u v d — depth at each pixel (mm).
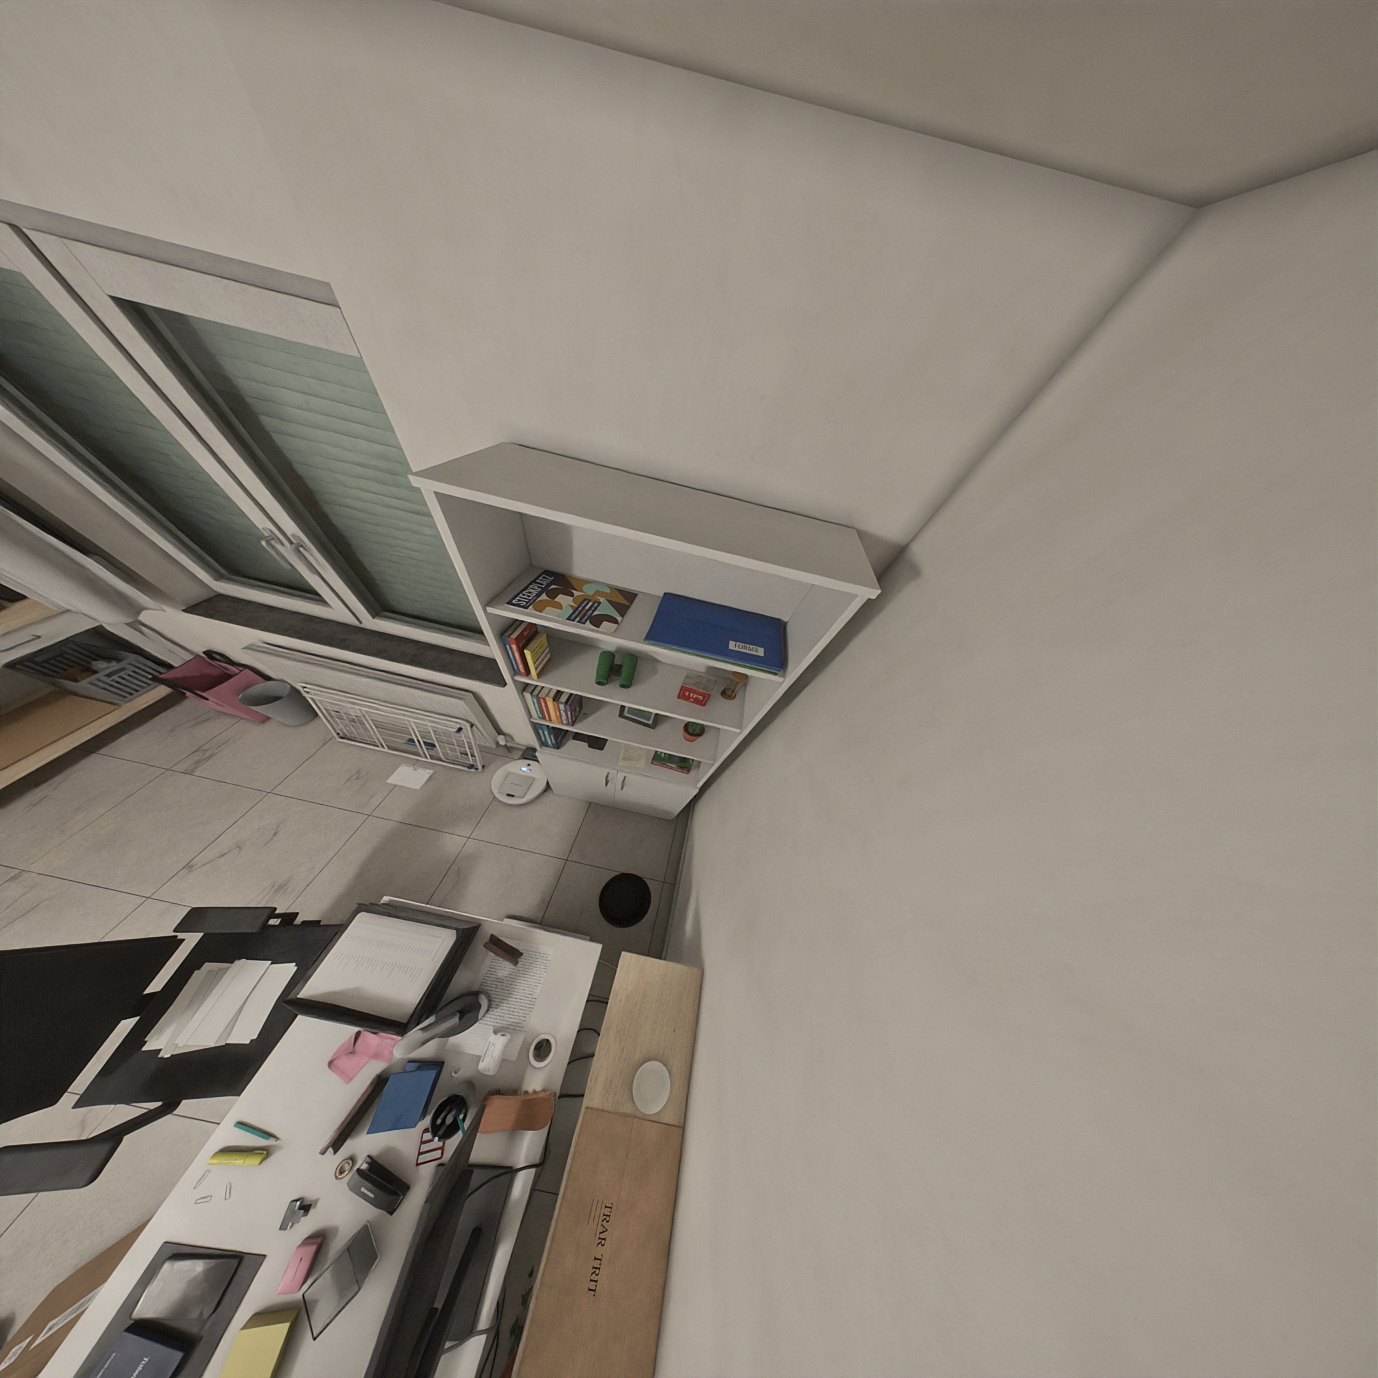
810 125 372
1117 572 336
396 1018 860
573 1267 723
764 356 527
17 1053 809
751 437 617
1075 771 319
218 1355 638
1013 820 357
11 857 1524
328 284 648
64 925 1415
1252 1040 198
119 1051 986
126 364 823
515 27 358
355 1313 683
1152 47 230
